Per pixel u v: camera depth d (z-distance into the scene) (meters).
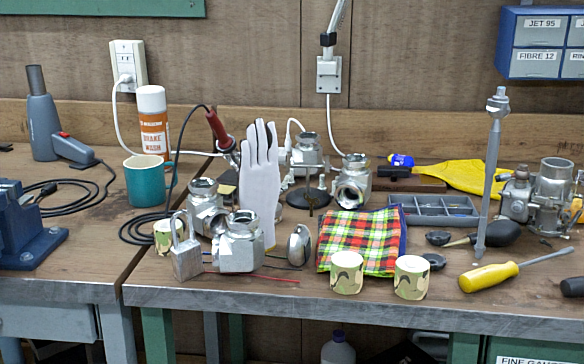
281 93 1.461
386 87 1.416
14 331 1.050
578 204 1.118
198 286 0.937
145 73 1.472
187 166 1.423
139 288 0.944
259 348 1.784
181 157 1.481
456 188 1.261
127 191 1.218
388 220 1.092
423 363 1.340
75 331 1.030
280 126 1.474
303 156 1.298
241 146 0.954
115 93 1.383
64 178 1.350
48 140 1.442
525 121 1.380
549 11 1.199
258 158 0.980
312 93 1.449
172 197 1.256
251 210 0.954
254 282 0.945
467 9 1.323
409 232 1.095
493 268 0.922
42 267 1.002
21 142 1.604
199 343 1.811
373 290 0.920
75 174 1.386
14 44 1.516
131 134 1.544
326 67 1.341
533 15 1.177
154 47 1.464
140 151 1.526
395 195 1.201
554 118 1.368
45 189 1.270
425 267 0.886
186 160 1.461
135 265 1.037
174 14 1.410
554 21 1.173
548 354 0.907
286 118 1.463
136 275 0.971
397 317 0.893
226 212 1.059
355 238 1.041
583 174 1.312
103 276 0.971
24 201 1.045
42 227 1.091
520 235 1.081
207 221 1.037
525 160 1.416
